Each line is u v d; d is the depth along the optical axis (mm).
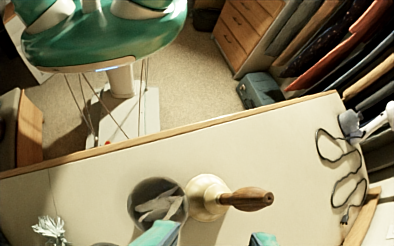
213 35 1738
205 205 203
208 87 1492
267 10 936
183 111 1332
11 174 163
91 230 188
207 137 300
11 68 980
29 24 195
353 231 284
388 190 300
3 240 89
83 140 1034
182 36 1692
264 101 1300
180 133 290
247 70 1528
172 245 64
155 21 309
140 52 328
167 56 1518
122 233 202
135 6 267
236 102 1511
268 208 275
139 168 249
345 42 530
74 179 211
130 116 975
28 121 709
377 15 285
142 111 1007
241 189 147
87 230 186
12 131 511
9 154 458
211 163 283
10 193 149
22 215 146
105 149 244
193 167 272
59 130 997
